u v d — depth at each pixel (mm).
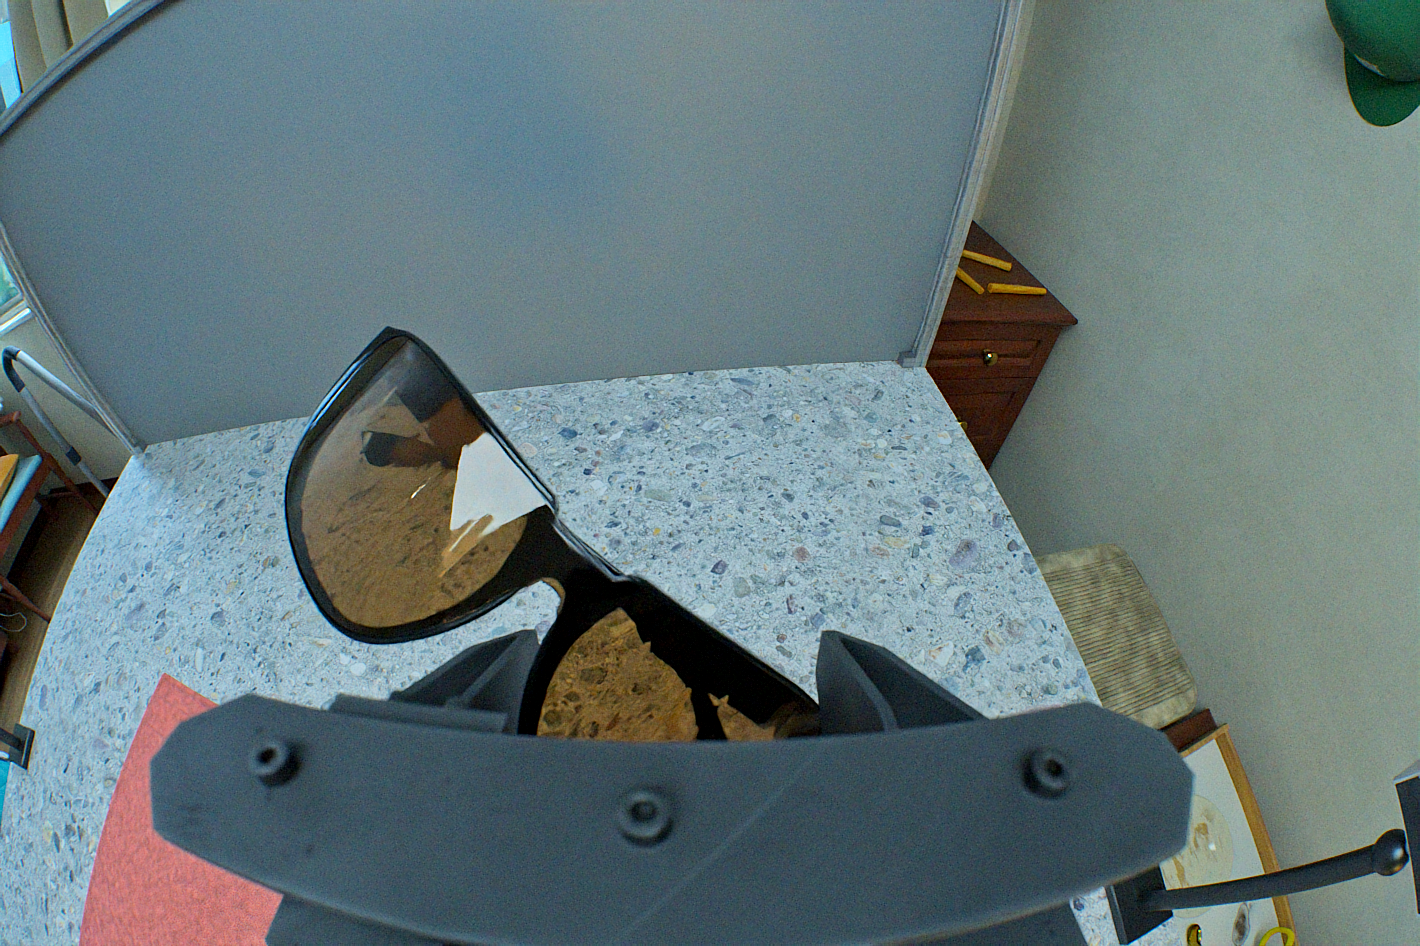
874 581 512
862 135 500
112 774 280
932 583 511
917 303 683
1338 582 445
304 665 415
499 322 611
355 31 325
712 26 399
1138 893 287
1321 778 413
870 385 716
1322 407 469
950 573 519
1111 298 884
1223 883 209
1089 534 1021
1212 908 418
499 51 382
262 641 424
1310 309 465
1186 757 582
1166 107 625
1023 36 906
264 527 519
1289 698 507
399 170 444
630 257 578
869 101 471
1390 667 338
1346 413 429
